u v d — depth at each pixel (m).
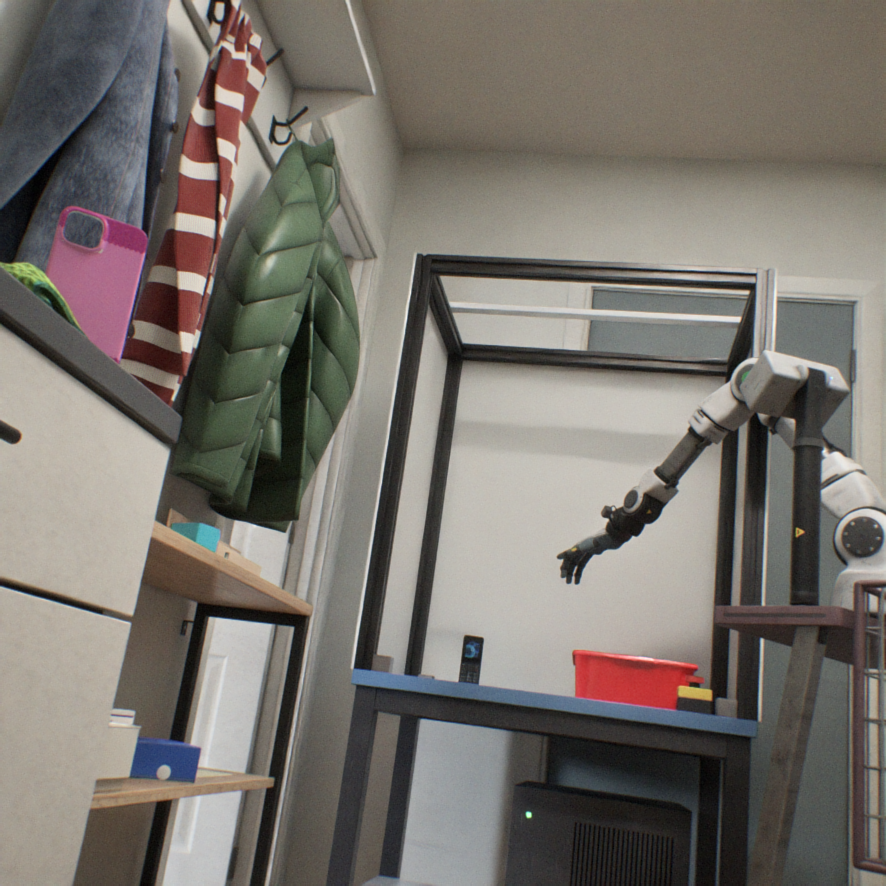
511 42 2.799
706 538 2.714
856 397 2.905
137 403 0.824
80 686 0.784
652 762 2.694
